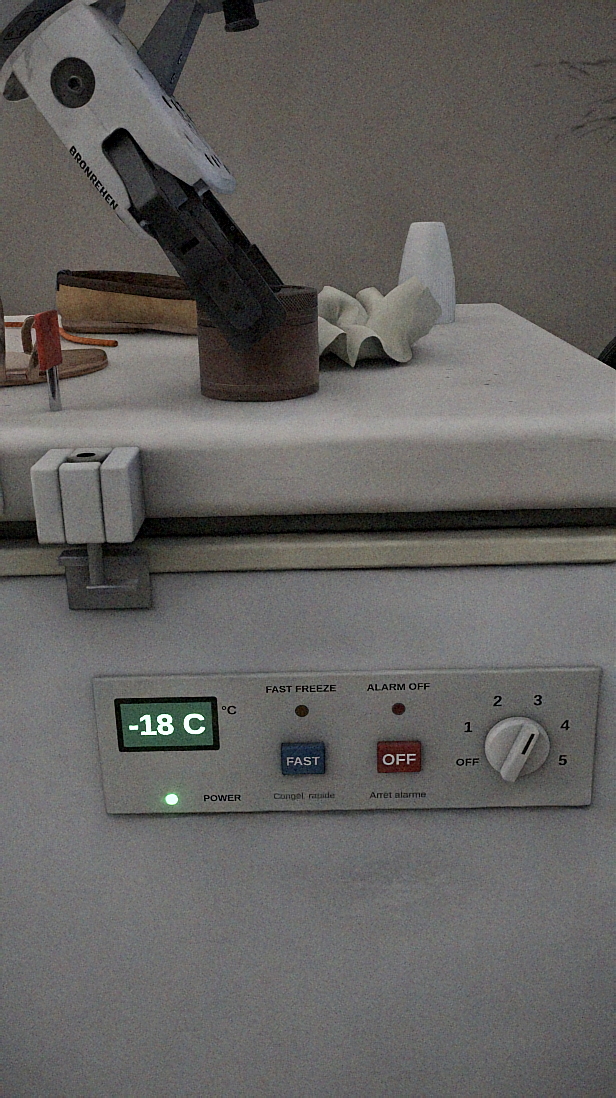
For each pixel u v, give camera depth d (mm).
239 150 1013
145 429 473
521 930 561
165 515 485
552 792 528
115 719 516
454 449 469
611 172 1017
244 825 540
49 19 466
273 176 1020
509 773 509
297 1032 585
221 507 480
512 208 1029
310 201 1028
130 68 463
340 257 1045
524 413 477
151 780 527
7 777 532
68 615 502
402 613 500
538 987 573
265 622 502
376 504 479
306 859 547
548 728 516
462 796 529
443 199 1026
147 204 448
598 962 567
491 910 557
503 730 510
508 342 703
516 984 573
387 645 506
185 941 565
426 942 564
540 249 1041
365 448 470
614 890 552
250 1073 595
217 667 510
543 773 524
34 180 1023
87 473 438
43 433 473
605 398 506
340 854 546
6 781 533
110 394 553
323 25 976
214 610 500
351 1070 593
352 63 987
